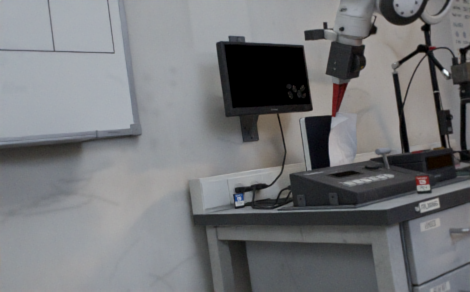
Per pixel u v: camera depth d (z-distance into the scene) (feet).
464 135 7.068
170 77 4.782
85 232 4.121
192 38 4.987
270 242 4.343
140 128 4.445
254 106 4.834
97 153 4.260
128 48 4.471
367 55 6.654
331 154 4.602
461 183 4.113
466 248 3.758
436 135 7.429
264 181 5.025
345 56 4.472
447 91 7.756
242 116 5.221
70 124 4.087
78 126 4.125
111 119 4.307
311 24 6.063
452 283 3.593
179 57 4.869
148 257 4.431
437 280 3.488
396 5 4.036
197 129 4.898
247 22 5.449
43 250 3.907
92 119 4.204
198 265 4.728
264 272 4.425
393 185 3.743
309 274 4.044
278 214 3.867
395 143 6.800
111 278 4.208
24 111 3.882
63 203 4.041
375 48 6.777
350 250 3.732
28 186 3.894
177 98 4.802
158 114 4.657
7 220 3.776
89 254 4.119
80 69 4.192
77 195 4.116
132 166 4.440
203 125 4.946
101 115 4.256
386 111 6.762
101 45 4.330
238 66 4.771
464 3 8.390
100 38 4.332
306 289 4.079
